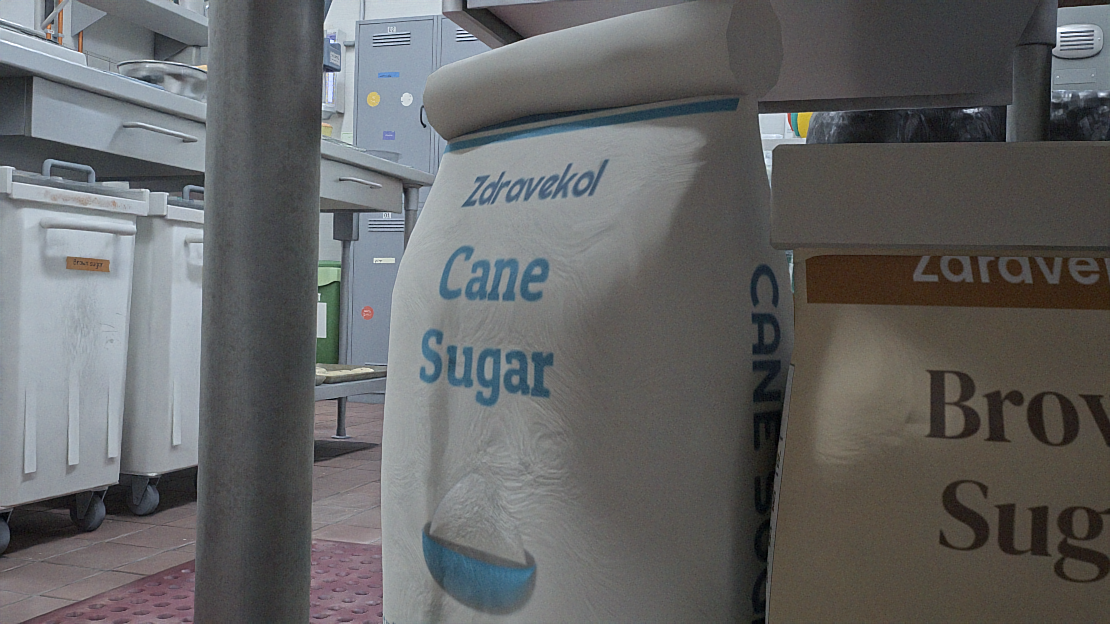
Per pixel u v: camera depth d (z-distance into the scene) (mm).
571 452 349
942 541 291
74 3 4959
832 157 335
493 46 803
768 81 364
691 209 344
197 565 355
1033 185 322
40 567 1743
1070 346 301
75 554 1831
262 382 347
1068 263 319
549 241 370
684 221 343
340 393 2823
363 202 2922
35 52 1750
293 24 351
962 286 319
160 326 2116
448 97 458
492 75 437
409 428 418
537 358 361
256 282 346
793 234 338
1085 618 280
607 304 344
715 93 360
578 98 404
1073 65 2924
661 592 334
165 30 2996
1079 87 2919
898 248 332
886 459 297
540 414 359
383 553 444
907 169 330
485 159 436
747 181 355
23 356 1771
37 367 1802
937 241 328
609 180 368
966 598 289
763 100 1050
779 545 323
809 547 310
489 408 380
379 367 3271
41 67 1763
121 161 2188
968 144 327
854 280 329
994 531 287
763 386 355
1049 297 312
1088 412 289
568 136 403
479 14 742
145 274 2113
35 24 2569
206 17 2939
